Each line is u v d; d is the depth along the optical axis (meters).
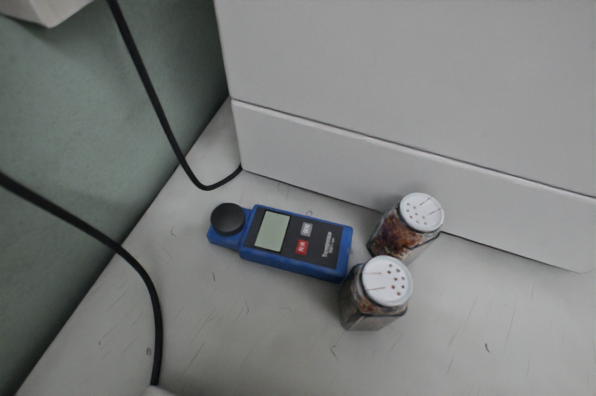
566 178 0.242
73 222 0.221
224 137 0.446
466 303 0.329
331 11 0.200
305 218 0.346
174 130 0.400
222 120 0.465
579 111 0.199
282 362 0.291
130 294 0.320
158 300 0.309
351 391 0.281
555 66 0.183
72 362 0.284
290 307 0.319
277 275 0.337
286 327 0.308
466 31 0.184
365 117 0.260
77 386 0.274
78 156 0.272
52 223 0.267
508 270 0.352
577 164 0.229
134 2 0.279
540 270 0.353
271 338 0.302
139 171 0.358
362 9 0.193
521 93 0.202
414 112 0.240
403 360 0.297
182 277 0.332
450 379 0.290
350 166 0.317
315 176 0.352
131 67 0.299
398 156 0.284
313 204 0.389
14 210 0.232
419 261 0.353
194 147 0.433
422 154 0.274
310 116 0.280
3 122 0.207
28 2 0.171
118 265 0.336
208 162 0.419
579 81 0.185
